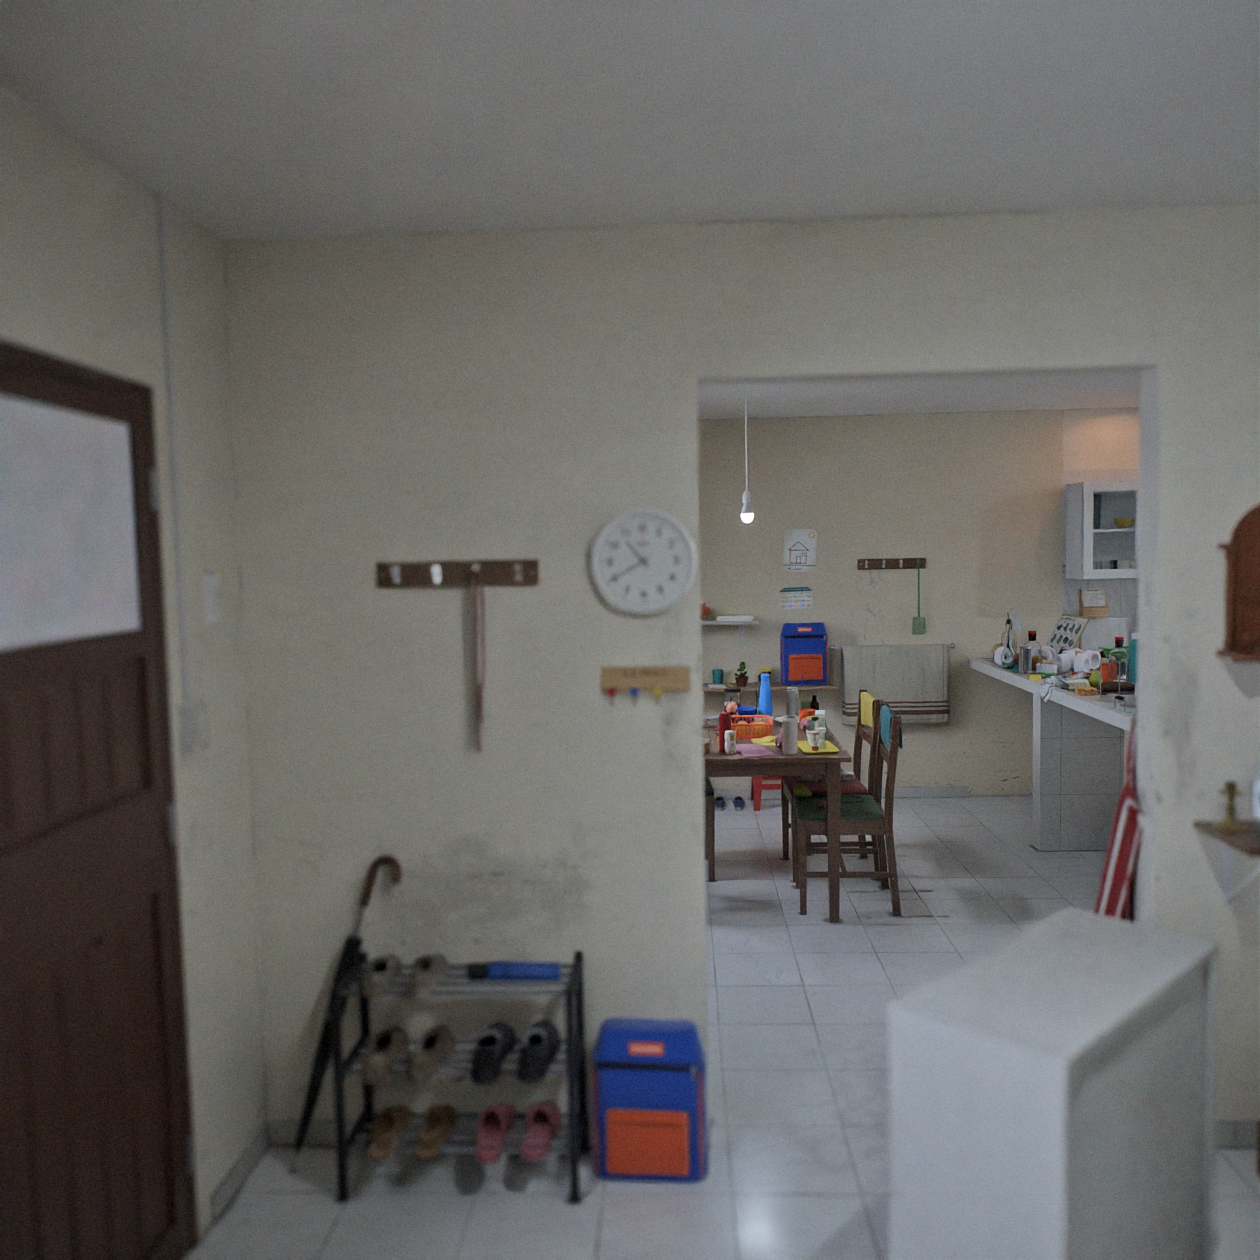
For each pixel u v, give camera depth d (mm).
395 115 2070
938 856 5684
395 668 2910
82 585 2167
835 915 4709
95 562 2216
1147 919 2909
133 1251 2325
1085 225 2747
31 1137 1969
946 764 7015
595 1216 2659
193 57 1815
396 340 2845
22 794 1958
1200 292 2747
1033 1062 1862
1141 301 2755
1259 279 2738
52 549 2066
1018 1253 1907
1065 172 2472
